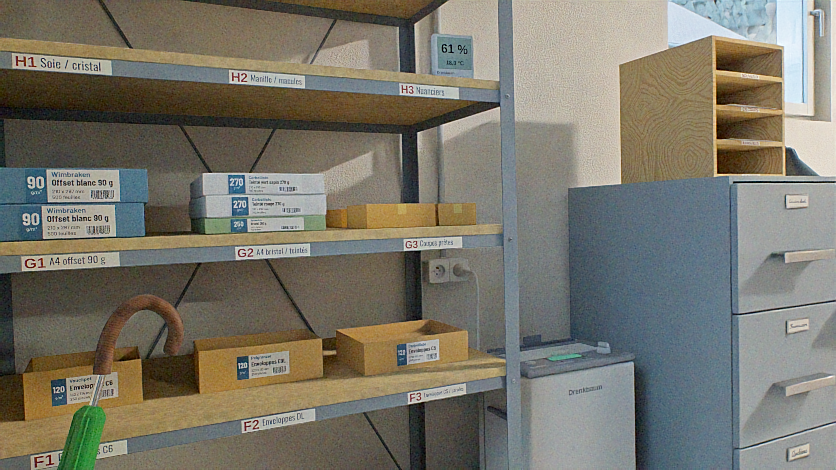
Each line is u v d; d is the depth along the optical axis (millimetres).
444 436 1801
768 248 1480
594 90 2030
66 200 953
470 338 1835
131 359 1189
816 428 1579
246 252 1036
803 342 1547
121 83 1108
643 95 1774
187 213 1478
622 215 1758
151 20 1436
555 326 1975
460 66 1272
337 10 1614
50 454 915
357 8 1611
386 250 1150
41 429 956
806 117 2675
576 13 1992
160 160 1450
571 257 1968
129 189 992
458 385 1223
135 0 1421
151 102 1293
